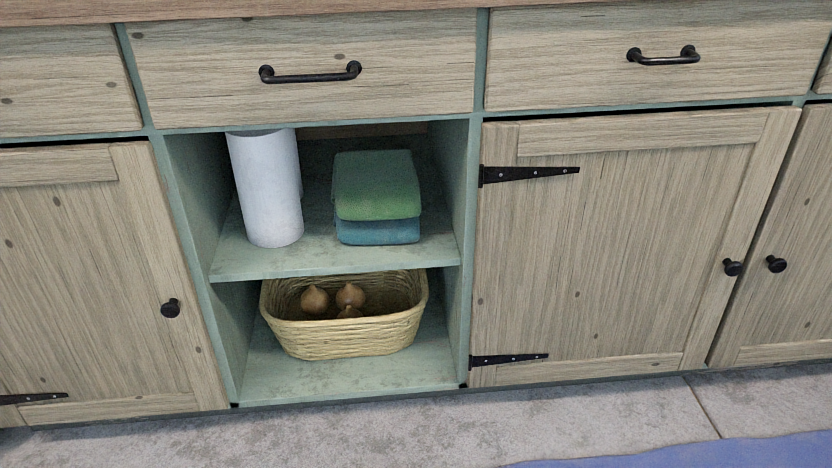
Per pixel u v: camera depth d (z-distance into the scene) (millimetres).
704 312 1139
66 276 961
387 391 1219
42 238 916
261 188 1021
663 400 1301
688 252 1056
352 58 794
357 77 810
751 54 844
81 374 1090
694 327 1161
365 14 763
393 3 735
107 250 940
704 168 955
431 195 1244
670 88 863
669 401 1298
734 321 1162
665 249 1047
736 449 1183
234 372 1174
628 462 1162
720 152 940
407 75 815
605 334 1159
